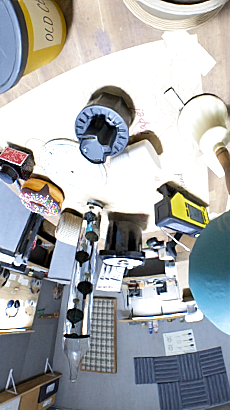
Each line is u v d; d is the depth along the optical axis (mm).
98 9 121
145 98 200
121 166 198
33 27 73
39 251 1558
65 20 116
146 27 146
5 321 700
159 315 1547
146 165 204
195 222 312
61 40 120
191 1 135
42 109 169
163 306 1641
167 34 155
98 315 1451
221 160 172
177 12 75
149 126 228
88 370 899
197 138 200
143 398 769
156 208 285
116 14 129
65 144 208
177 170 298
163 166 285
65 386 733
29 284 1168
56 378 735
